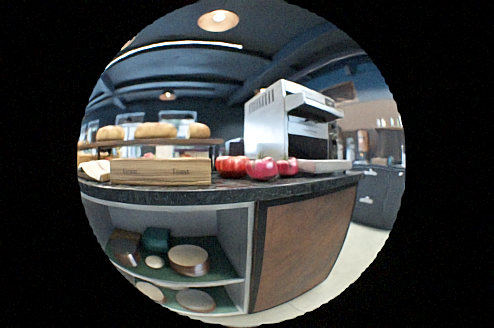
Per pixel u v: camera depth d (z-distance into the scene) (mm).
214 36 1976
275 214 437
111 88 2448
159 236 597
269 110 738
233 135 5991
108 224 518
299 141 967
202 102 5489
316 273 577
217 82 3913
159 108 4918
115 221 601
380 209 1167
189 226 787
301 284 541
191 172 375
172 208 356
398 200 764
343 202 581
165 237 602
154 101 4785
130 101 4366
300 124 665
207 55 2652
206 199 336
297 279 518
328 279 725
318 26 1199
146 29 972
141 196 281
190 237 767
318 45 1616
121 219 623
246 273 439
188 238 752
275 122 694
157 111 4899
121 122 4373
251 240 438
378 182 1295
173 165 358
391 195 987
